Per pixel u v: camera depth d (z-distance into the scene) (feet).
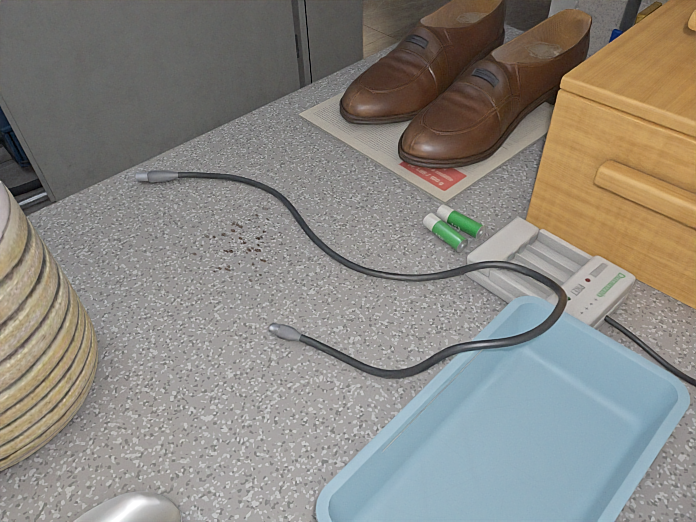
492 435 1.337
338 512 1.141
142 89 6.459
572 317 1.374
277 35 7.132
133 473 1.310
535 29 2.293
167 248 1.818
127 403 1.436
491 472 1.276
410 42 2.291
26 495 1.285
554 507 1.221
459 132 1.995
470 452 1.310
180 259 1.782
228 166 2.111
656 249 1.571
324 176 2.053
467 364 1.311
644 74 1.484
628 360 1.295
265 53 7.169
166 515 1.238
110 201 1.989
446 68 2.292
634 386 1.315
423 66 2.251
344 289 1.676
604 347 1.325
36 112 5.917
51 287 1.227
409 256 1.762
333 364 1.497
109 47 5.996
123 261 1.784
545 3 10.094
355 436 1.355
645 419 1.324
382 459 1.193
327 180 2.036
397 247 1.791
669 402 1.249
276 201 1.964
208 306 1.647
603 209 1.620
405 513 1.220
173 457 1.333
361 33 8.056
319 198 1.968
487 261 1.587
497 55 2.216
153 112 6.692
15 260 1.112
